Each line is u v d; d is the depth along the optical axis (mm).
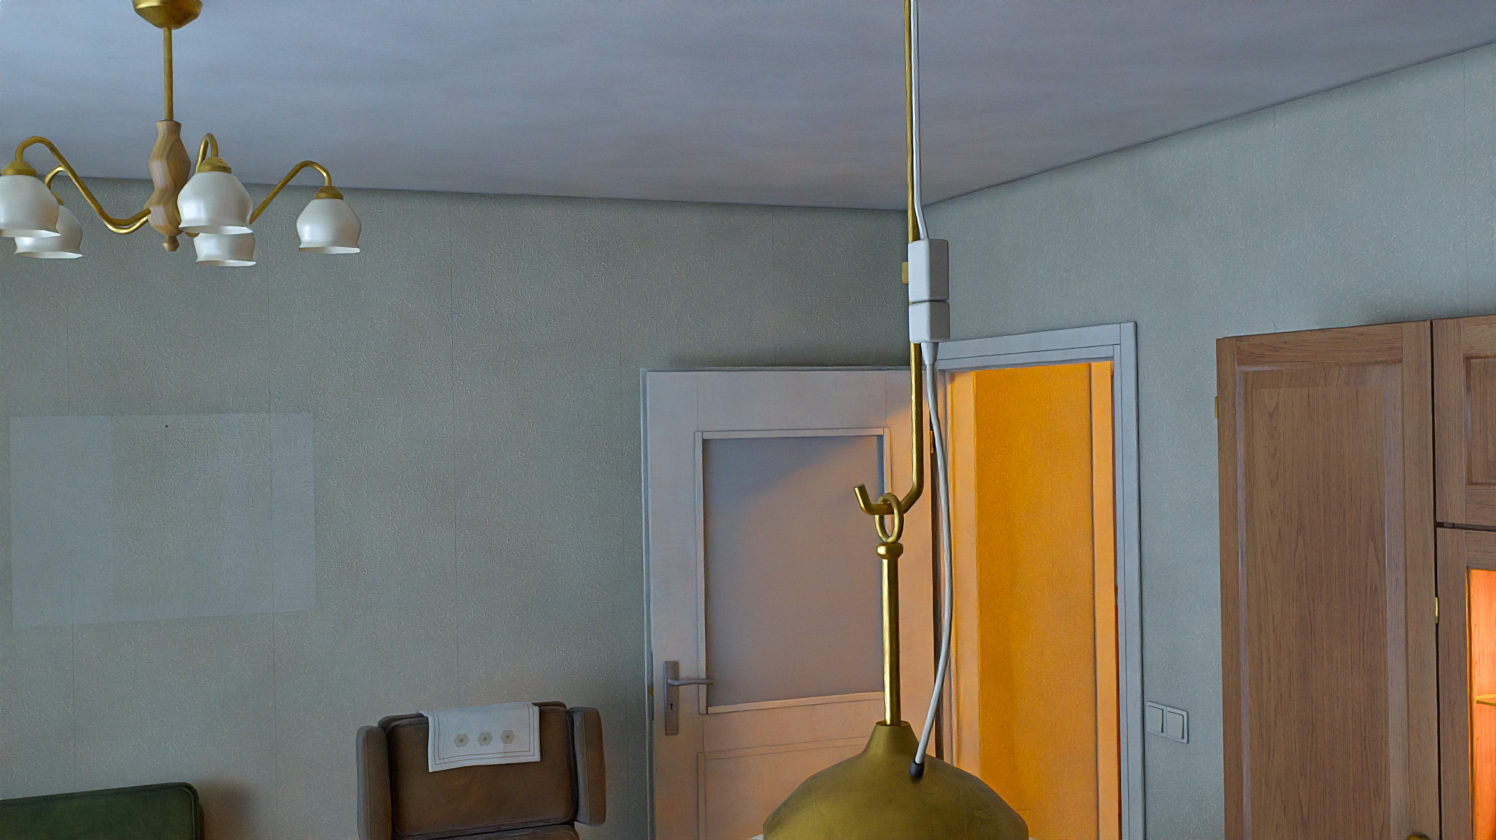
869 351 4978
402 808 3718
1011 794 5172
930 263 944
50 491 4043
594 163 4000
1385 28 2716
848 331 4949
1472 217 2889
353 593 4341
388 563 4380
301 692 4285
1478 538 2413
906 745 953
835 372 4698
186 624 4170
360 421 4353
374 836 3638
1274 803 2867
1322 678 2743
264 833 4244
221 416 4209
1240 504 2945
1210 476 3620
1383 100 3094
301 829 4282
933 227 4886
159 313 4150
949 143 3795
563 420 4582
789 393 4644
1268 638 2875
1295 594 2805
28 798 3878
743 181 4348
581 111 3324
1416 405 2527
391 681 4380
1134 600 3887
